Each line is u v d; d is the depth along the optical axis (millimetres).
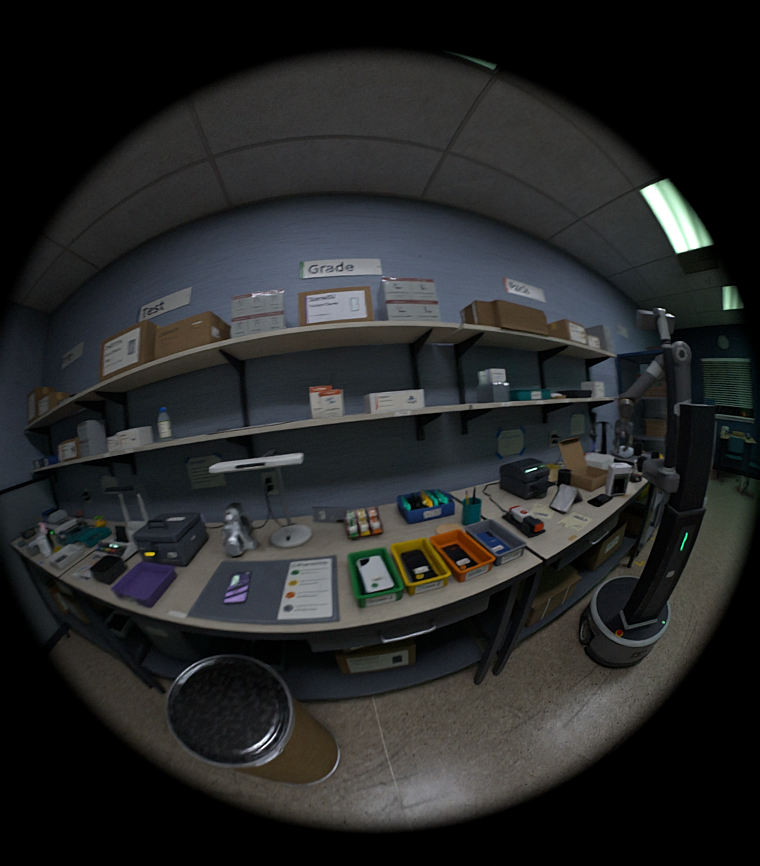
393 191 927
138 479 910
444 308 1112
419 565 616
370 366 1084
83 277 514
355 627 433
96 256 466
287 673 700
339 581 605
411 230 1024
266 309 760
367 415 828
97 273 602
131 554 578
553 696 422
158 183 335
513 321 881
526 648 798
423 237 1041
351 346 1057
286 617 453
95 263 510
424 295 843
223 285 895
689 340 1318
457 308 1125
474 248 1100
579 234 930
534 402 959
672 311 1187
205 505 1010
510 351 1211
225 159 421
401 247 1030
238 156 437
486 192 837
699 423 271
